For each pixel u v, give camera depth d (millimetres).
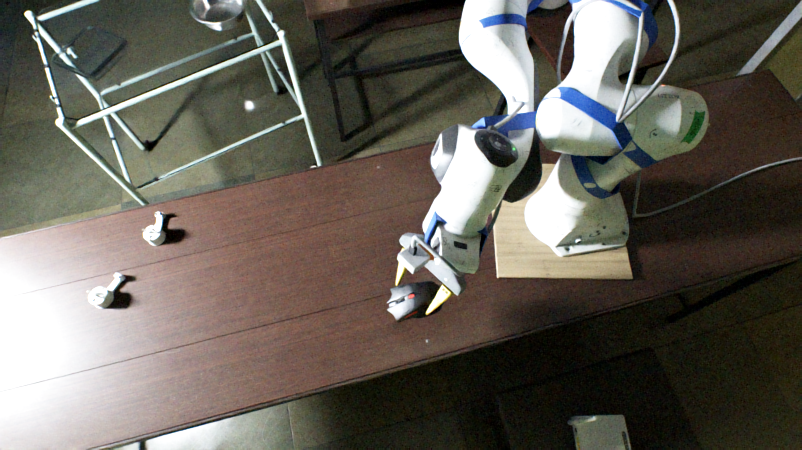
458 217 675
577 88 679
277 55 2465
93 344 904
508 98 810
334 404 1696
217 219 1025
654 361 1296
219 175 2133
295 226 1017
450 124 2260
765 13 2614
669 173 1077
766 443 1633
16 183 2116
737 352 1775
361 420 1672
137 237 1006
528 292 950
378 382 1730
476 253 686
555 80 2386
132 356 894
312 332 915
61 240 1003
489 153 623
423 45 2496
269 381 874
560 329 1817
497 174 627
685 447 1199
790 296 1873
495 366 1755
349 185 1063
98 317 928
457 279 748
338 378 876
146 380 874
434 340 908
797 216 1027
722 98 1178
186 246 997
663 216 1027
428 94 2344
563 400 1252
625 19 698
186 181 2119
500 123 712
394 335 912
